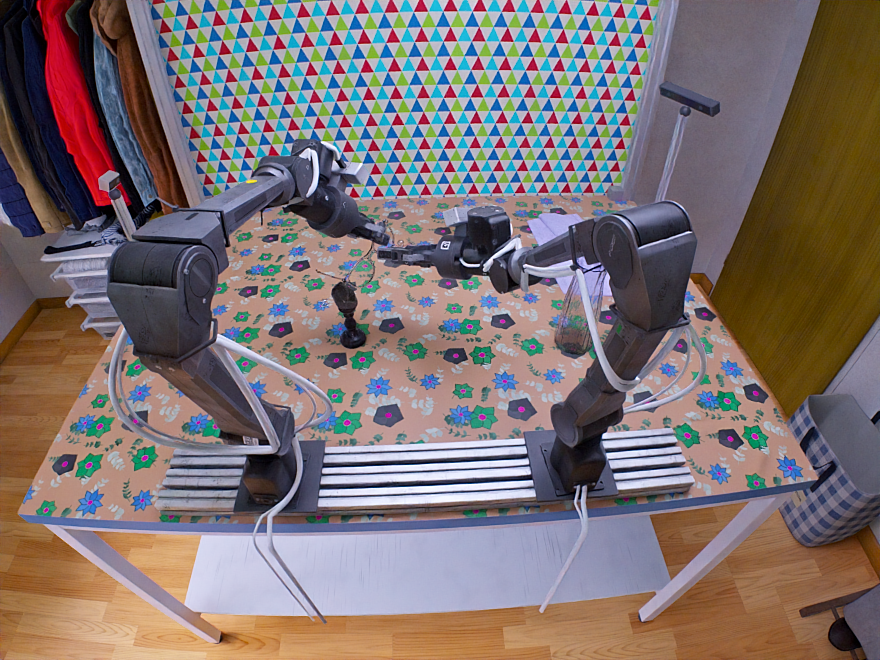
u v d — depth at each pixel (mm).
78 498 705
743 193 2173
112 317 2227
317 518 699
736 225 2253
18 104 1273
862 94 1373
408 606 1201
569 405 602
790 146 1786
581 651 1293
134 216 1720
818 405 1545
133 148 1420
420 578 1257
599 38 1152
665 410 845
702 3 1638
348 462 741
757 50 1756
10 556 1438
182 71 1146
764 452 770
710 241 2435
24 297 2357
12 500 1604
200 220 434
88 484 726
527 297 1090
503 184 1437
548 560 1289
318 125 1282
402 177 1406
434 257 779
